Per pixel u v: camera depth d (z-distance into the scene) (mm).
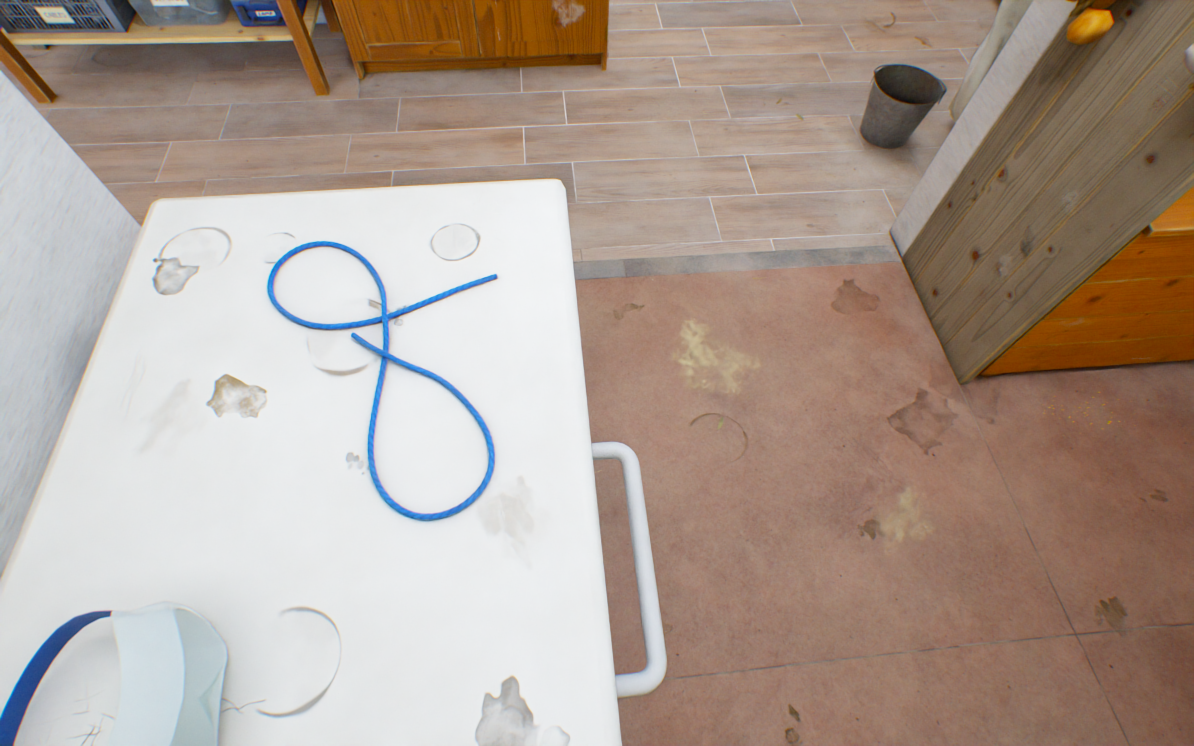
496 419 623
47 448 684
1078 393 1667
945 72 2420
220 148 2068
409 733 480
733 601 1361
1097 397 1663
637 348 1699
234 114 2161
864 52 2474
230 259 721
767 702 1259
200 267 713
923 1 2690
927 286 1778
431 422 619
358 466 593
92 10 2002
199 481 580
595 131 2168
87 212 768
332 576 539
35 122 701
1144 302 1406
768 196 2024
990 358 1552
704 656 1301
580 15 2140
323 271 715
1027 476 1536
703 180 2054
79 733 475
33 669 479
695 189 2030
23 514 650
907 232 1857
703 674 1284
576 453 607
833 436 1578
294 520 564
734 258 1879
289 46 2379
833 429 1588
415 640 515
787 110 2264
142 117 2137
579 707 493
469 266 725
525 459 602
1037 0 1328
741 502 1479
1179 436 1609
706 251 1891
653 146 2135
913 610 1362
